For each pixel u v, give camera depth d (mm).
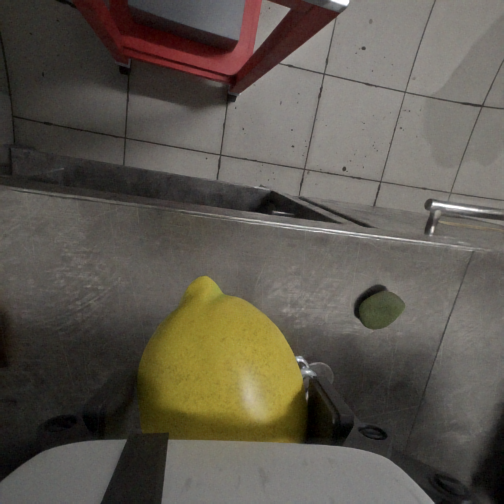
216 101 1131
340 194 1302
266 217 380
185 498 70
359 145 1260
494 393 492
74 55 1030
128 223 336
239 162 1200
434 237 442
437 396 477
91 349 367
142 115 1104
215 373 135
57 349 360
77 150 1100
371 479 83
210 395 133
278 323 399
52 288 341
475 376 478
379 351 437
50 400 375
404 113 1256
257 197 1054
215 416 132
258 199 1056
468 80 1265
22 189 310
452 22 1199
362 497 76
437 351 455
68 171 940
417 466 113
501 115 1326
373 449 109
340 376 437
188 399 134
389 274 406
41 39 1009
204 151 1169
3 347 349
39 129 1066
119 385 142
